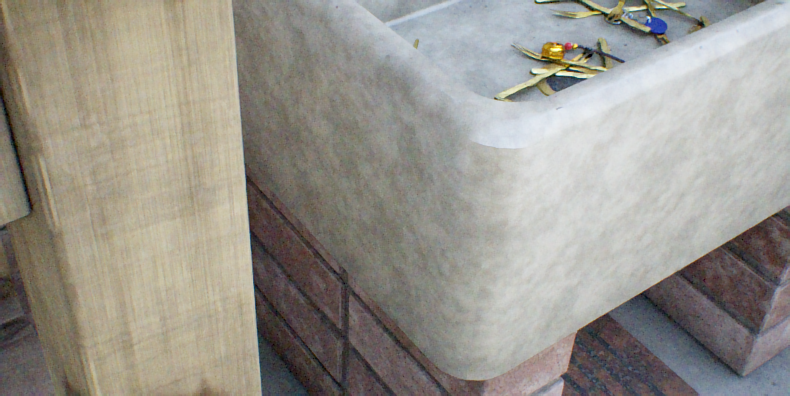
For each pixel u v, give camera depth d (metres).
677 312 1.284
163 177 0.336
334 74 0.760
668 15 1.132
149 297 0.364
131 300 0.359
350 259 0.860
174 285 0.368
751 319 1.183
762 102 0.806
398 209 0.756
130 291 0.356
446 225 0.707
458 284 0.731
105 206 0.328
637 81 0.689
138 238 0.344
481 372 0.788
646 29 1.089
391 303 0.826
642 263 0.840
